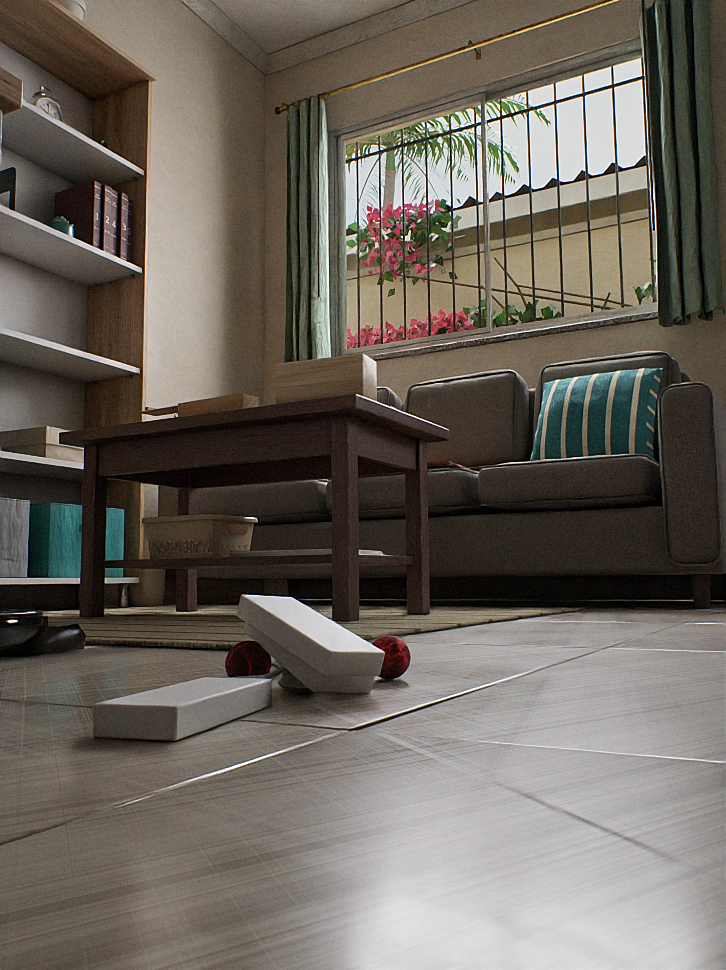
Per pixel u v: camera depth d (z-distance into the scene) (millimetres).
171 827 283
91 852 258
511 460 2963
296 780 348
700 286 2883
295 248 3738
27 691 645
